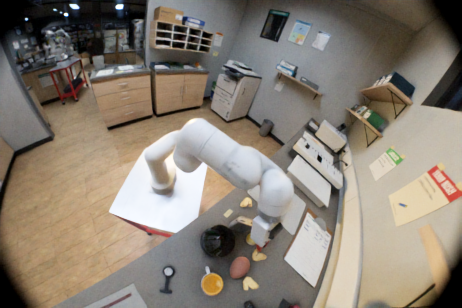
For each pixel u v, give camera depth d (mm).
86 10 2422
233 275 277
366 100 1216
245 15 1873
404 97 381
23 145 588
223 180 1610
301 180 635
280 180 240
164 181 513
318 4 1019
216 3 1449
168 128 1986
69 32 2675
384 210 298
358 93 1270
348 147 1056
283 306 237
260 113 2725
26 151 646
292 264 354
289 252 389
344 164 907
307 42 1466
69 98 1679
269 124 2620
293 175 654
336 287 223
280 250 394
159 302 190
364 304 116
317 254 394
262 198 252
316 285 294
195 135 227
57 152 938
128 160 1350
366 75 1083
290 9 1326
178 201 559
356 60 1096
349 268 245
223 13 1678
